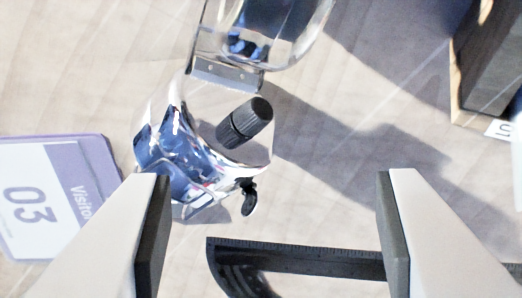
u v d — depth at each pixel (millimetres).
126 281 147
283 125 492
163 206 173
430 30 444
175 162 442
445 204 168
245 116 444
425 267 146
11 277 598
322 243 555
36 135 508
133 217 166
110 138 507
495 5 404
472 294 138
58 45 465
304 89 475
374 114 483
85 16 452
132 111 492
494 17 402
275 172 517
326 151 503
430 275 144
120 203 171
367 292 585
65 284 144
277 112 486
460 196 520
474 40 418
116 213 167
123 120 497
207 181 444
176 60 467
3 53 471
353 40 451
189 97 441
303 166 512
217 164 437
